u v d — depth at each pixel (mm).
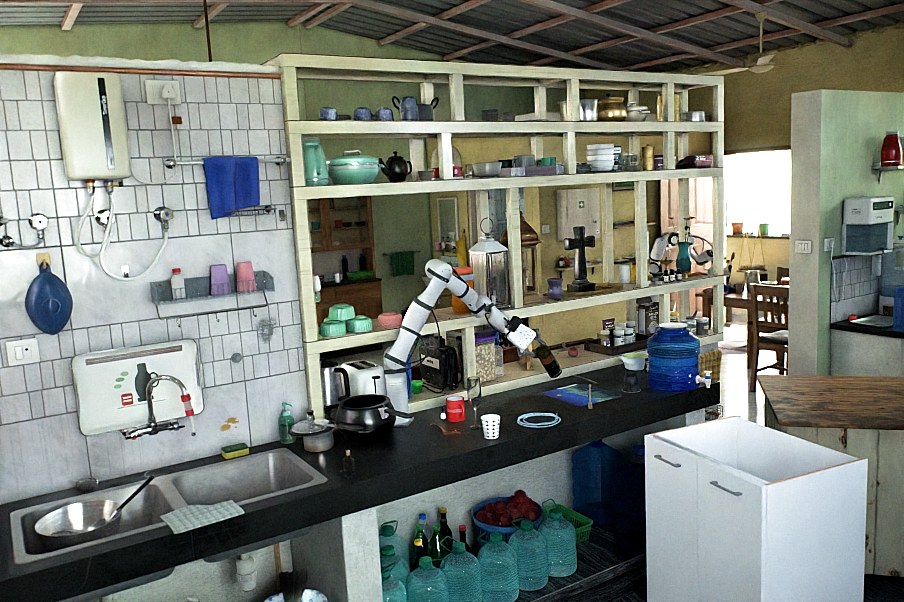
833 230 5149
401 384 3209
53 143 2576
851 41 7300
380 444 3004
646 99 9588
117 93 2541
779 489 2431
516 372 3843
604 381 3767
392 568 2983
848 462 2560
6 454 2589
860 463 2575
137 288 2766
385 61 3173
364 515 2685
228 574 3060
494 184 3536
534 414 3268
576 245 4010
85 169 2511
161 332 2828
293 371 3129
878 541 3124
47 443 2655
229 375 2983
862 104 5191
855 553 2618
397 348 3168
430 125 3320
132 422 2779
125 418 2770
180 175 2810
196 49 7691
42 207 2576
